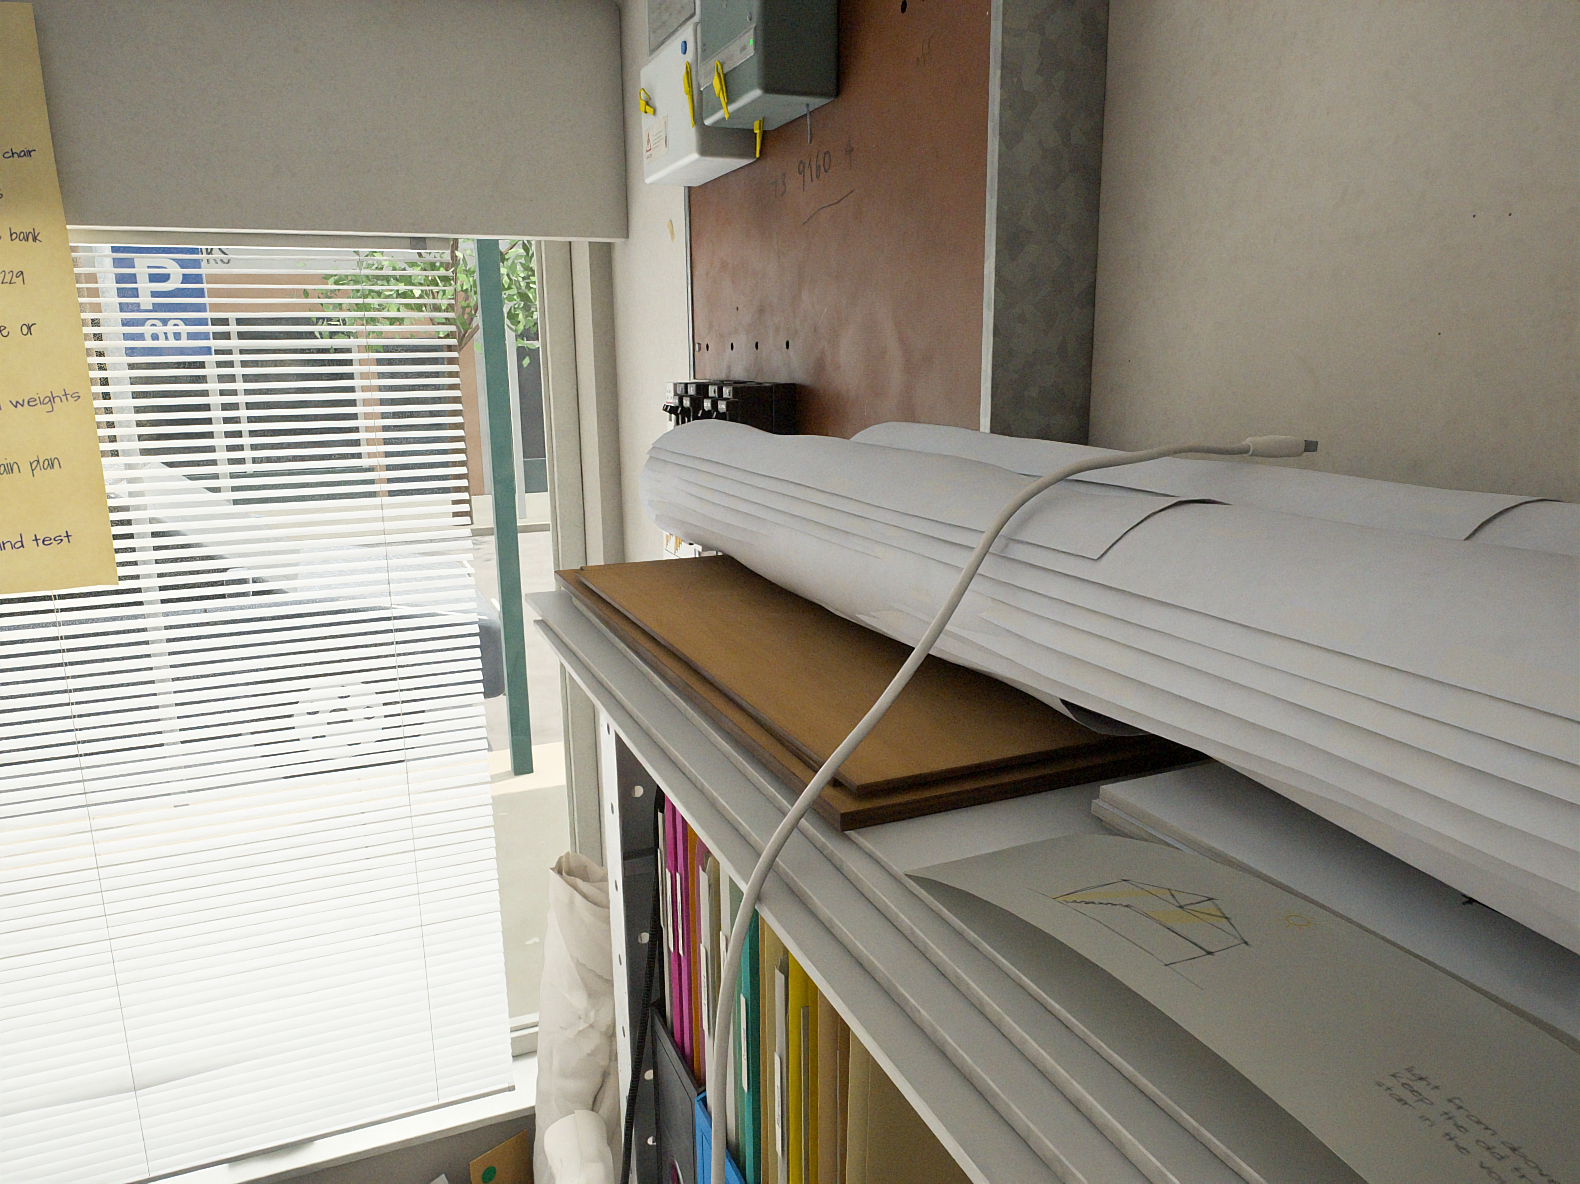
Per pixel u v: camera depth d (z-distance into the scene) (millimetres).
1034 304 731
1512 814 194
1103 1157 197
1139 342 714
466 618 1886
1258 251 618
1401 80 528
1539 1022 203
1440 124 512
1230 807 299
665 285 1642
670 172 1127
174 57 1513
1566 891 193
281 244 1655
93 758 1712
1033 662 324
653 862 663
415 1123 2107
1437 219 518
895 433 645
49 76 1463
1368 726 222
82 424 1554
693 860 585
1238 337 637
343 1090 1967
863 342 901
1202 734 266
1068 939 225
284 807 1836
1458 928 235
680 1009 631
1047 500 360
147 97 1510
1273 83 597
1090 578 306
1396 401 547
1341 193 565
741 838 340
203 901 1821
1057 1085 215
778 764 353
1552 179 468
